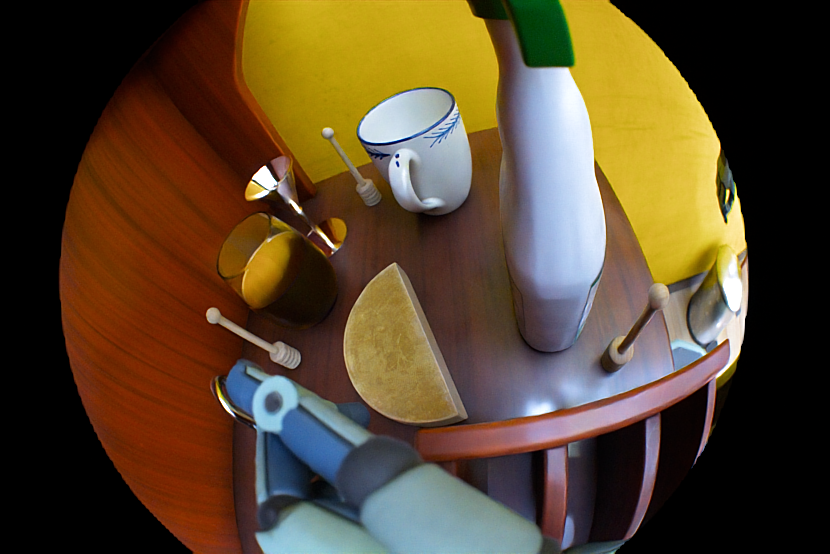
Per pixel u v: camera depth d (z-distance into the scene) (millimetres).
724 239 562
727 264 484
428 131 215
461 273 272
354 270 320
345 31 286
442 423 195
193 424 229
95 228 151
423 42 305
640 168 440
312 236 366
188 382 242
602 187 256
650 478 64
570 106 87
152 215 229
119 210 184
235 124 294
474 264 272
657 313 184
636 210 542
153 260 228
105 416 119
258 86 341
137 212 209
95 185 142
